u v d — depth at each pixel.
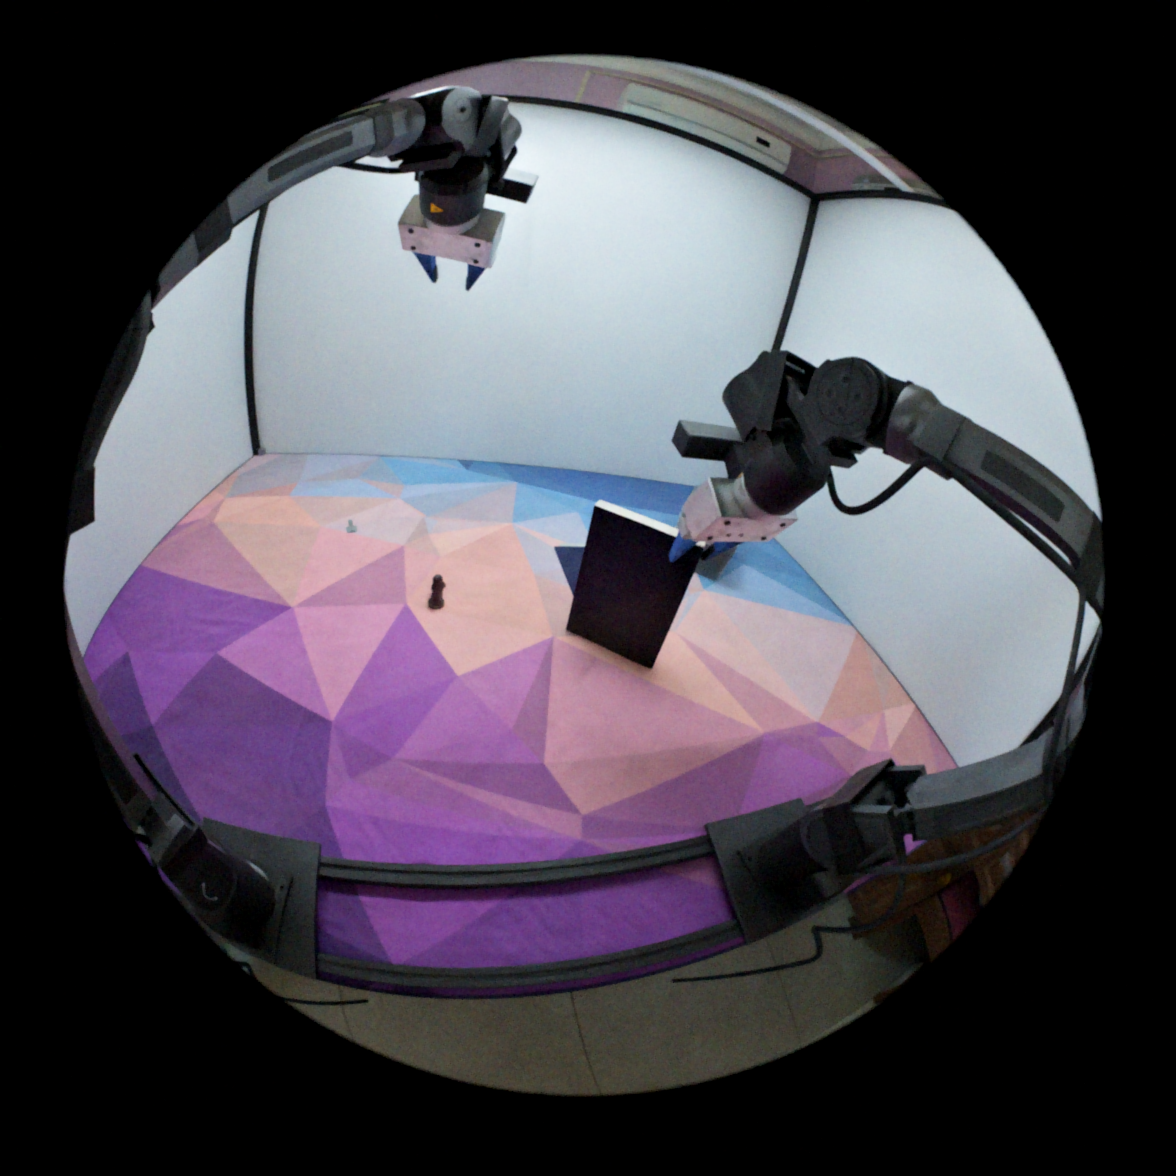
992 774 0.148
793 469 0.276
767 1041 0.494
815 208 0.729
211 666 0.391
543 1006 0.629
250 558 0.574
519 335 0.906
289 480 0.819
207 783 0.277
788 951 0.778
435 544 0.721
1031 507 0.126
